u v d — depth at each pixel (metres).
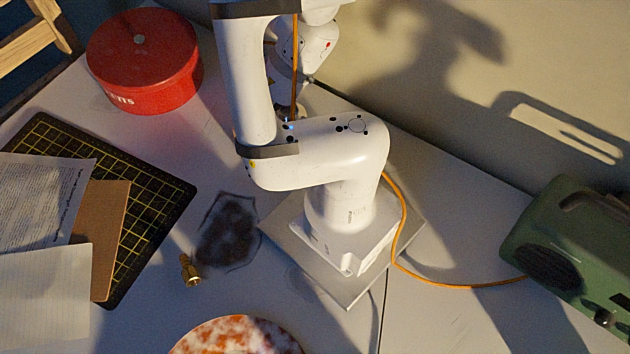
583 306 0.728
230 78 0.516
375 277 0.767
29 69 1.918
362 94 0.936
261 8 0.488
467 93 0.780
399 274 0.788
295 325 0.748
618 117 0.657
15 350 0.726
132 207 0.836
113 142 0.902
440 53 0.748
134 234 0.813
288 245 0.790
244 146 0.541
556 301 0.770
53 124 0.916
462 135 0.863
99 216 0.823
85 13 1.371
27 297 0.757
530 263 0.731
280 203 0.826
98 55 0.888
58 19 0.954
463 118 0.829
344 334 0.742
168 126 0.920
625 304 0.657
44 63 1.933
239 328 0.728
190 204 0.843
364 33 0.808
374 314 0.757
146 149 0.896
